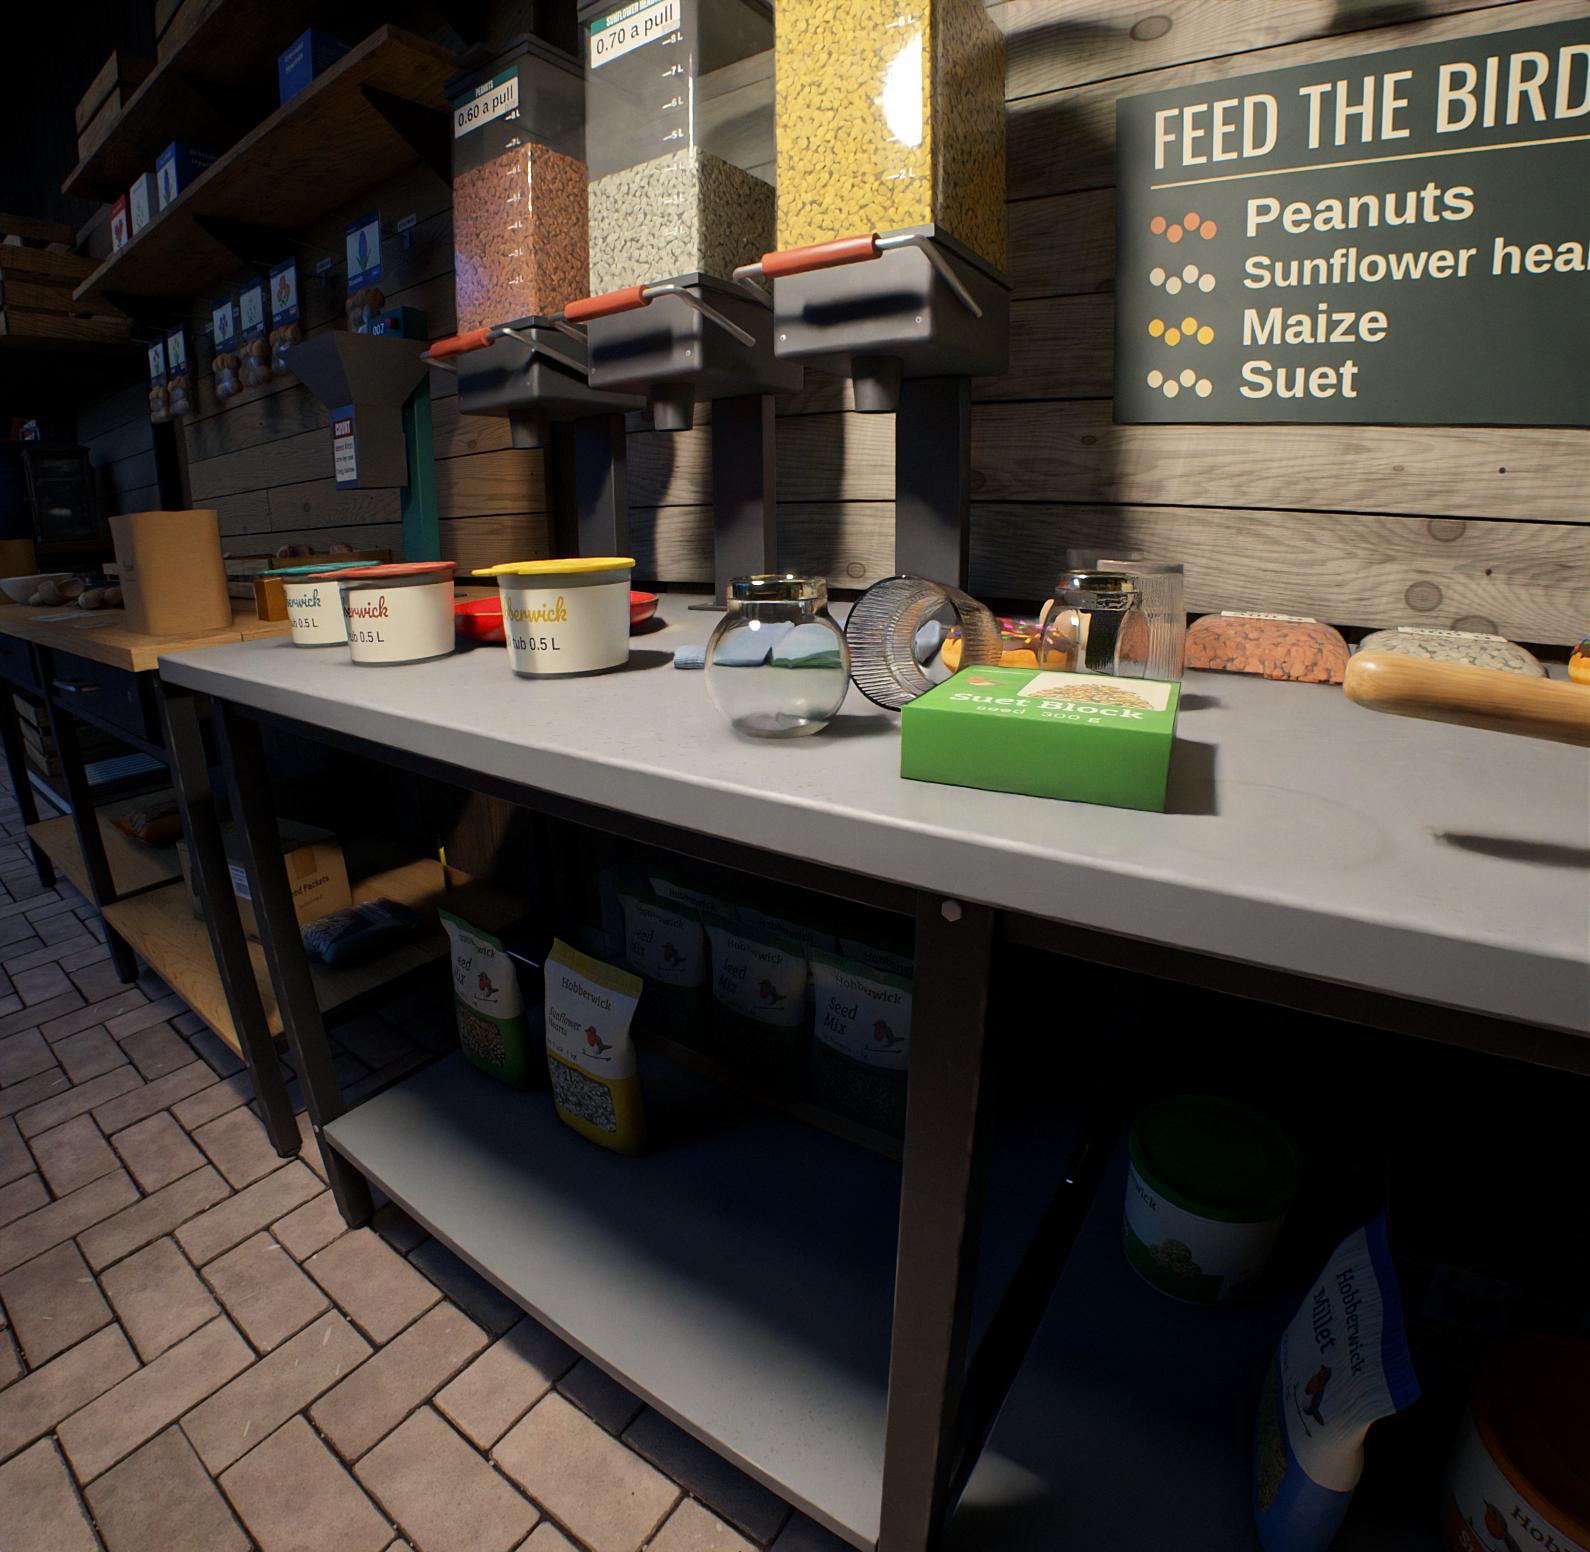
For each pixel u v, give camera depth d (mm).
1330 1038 915
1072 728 348
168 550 1008
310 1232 1040
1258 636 639
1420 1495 539
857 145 667
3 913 1919
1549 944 218
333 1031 1518
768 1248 839
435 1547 670
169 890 1664
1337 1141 931
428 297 1494
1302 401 769
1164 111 766
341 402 1232
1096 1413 638
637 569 1336
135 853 1860
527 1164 954
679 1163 966
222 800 1719
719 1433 633
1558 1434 456
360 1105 1043
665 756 431
